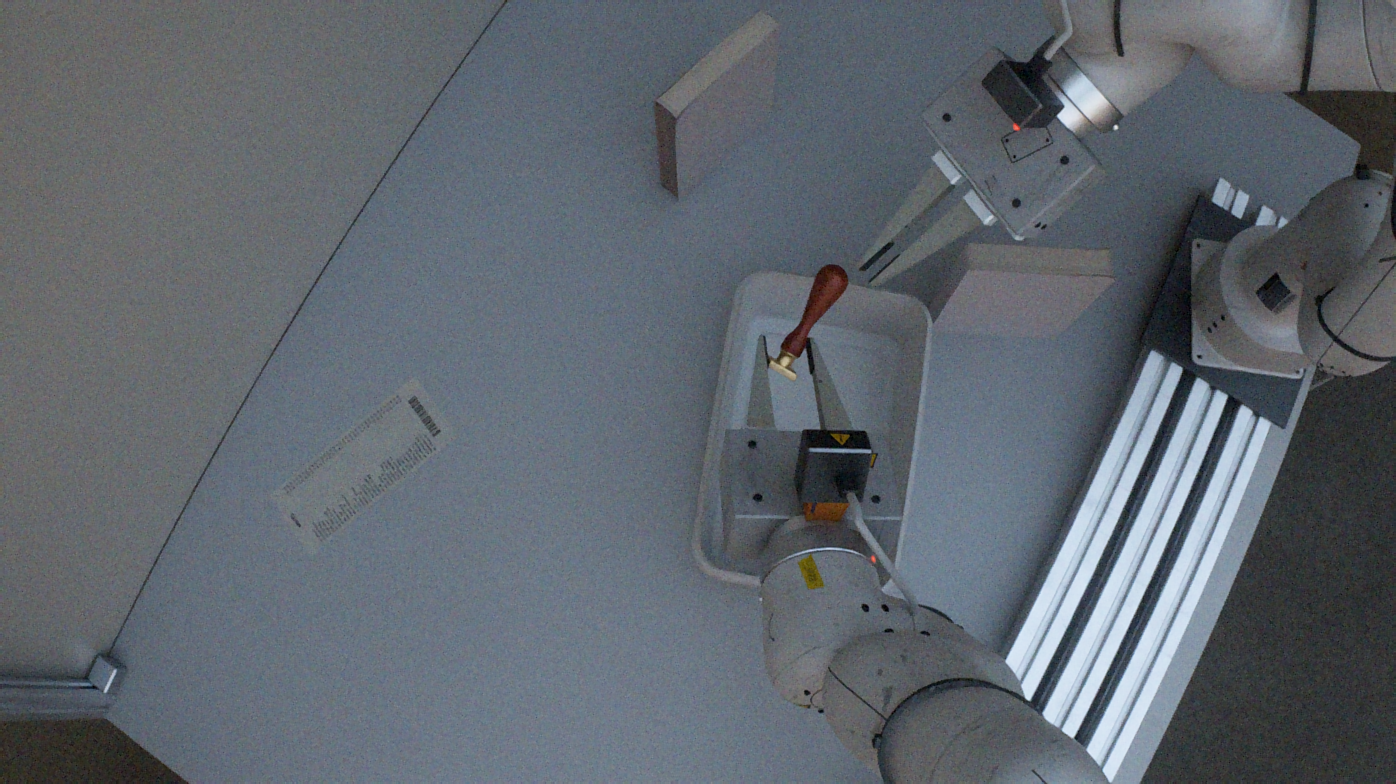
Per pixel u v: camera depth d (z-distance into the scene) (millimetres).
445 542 1085
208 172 858
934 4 1212
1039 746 522
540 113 1179
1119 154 1176
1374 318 714
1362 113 1778
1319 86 663
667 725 1050
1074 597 1037
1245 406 1077
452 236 1150
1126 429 1071
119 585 1022
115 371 862
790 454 816
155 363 917
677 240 1150
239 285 995
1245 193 1126
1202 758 1785
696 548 989
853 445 733
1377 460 1897
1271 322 1003
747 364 1122
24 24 575
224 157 869
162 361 927
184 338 946
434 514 1090
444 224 1153
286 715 1046
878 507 792
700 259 1146
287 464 1099
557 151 1170
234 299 999
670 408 1114
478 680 1057
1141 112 1188
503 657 1062
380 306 1134
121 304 828
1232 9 639
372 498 1092
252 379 1108
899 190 1163
